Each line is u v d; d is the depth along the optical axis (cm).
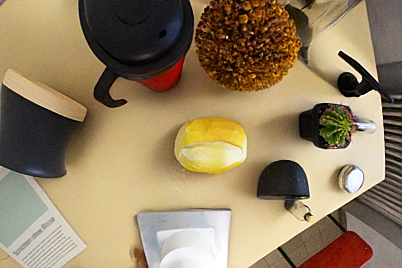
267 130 29.1
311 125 26.5
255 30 9.5
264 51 11.8
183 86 17.8
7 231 12.5
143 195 26.9
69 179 16.9
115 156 19.8
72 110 9.1
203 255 32.3
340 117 22.6
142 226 29.4
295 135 31.8
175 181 28.4
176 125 21.9
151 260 34.9
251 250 48.1
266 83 18.1
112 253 30.0
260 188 31.4
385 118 61.8
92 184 20.1
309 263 80.7
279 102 25.7
